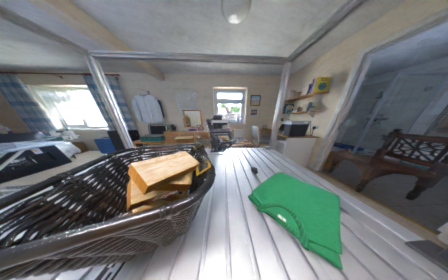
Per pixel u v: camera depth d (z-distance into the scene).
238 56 0.597
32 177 1.344
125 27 0.977
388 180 1.276
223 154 0.747
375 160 1.113
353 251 0.200
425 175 0.856
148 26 0.967
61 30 1.010
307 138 1.451
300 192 0.346
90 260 0.134
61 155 1.710
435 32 1.035
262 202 0.304
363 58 0.986
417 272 0.172
